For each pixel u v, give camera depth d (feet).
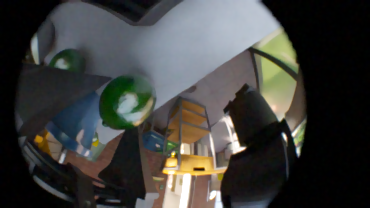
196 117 3.578
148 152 4.947
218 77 2.831
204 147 5.484
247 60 1.850
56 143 1.223
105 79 0.177
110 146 3.605
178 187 13.925
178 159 2.019
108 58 0.252
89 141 0.297
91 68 0.287
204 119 3.591
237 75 2.475
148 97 0.211
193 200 4.673
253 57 1.444
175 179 15.785
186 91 3.669
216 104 3.845
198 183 6.361
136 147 0.219
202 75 0.254
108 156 3.272
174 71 0.266
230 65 2.312
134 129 0.272
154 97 0.240
